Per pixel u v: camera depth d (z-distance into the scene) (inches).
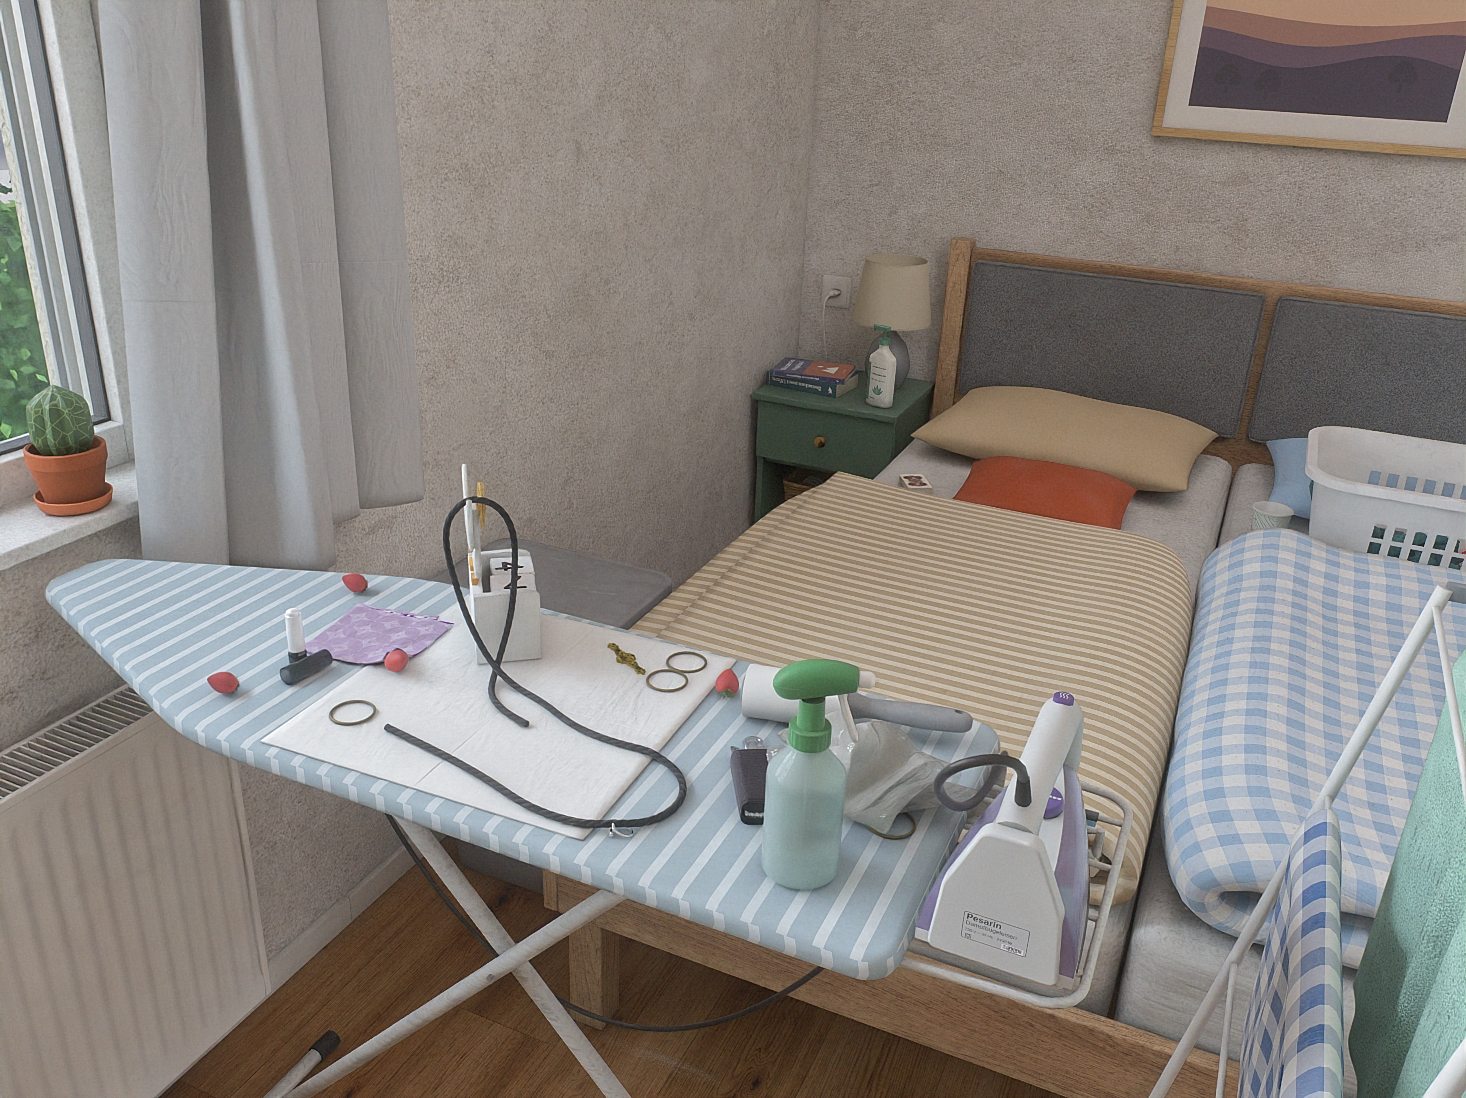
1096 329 126.45
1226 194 120.56
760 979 68.33
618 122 97.51
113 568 57.23
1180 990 58.63
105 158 60.43
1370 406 118.09
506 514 48.45
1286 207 118.76
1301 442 115.24
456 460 86.64
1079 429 113.89
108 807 58.14
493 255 85.73
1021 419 116.52
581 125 92.67
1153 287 122.78
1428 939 38.74
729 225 120.75
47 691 59.45
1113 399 128.24
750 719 47.34
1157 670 74.18
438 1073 73.82
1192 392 124.53
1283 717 66.08
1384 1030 44.25
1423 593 81.12
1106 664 73.42
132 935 61.22
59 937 57.04
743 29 114.74
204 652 50.41
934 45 127.04
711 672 50.36
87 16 58.04
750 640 74.37
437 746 44.69
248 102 54.24
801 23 126.92
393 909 86.82
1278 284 119.06
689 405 120.71
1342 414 119.34
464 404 86.16
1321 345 117.99
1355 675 71.82
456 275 82.33
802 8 126.37
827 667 36.03
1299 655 72.75
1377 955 45.82
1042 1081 62.52
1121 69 120.50
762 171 125.45
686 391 119.42
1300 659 72.32
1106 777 62.83
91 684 61.75
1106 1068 60.54
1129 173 123.58
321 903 82.74
